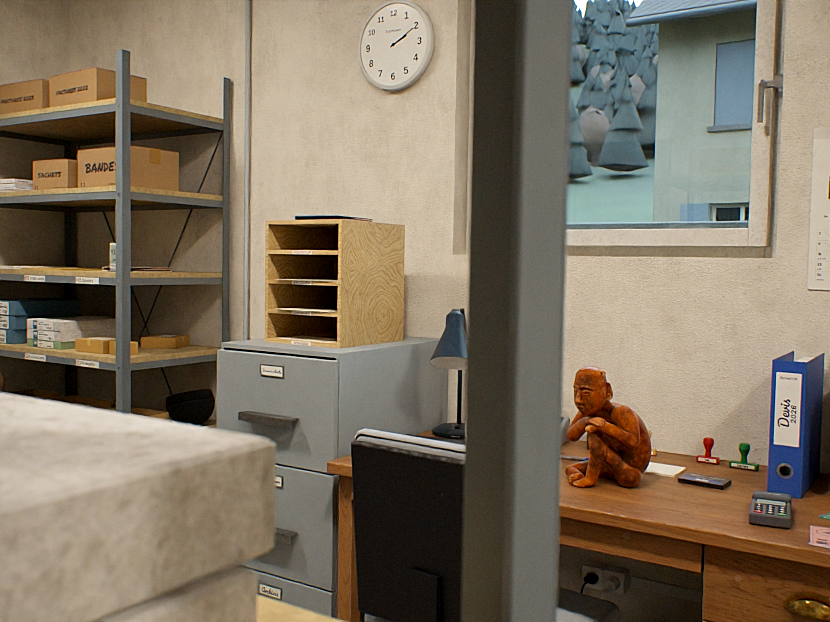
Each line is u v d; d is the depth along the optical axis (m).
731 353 2.289
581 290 2.517
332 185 3.015
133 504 0.230
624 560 2.473
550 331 0.260
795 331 2.200
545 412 0.259
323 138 3.030
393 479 1.764
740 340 2.275
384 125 2.883
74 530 0.215
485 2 0.278
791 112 2.187
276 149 3.153
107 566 0.224
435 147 2.776
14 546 0.201
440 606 1.727
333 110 3.001
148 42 3.517
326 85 3.014
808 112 2.165
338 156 2.996
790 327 2.206
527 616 0.254
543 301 0.254
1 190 3.279
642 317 2.419
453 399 2.772
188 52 3.390
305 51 3.061
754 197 2.290
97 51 3.699
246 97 3.197
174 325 3.491
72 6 3.783
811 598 1.581
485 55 0.279
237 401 2.450
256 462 0.271
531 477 0.252
